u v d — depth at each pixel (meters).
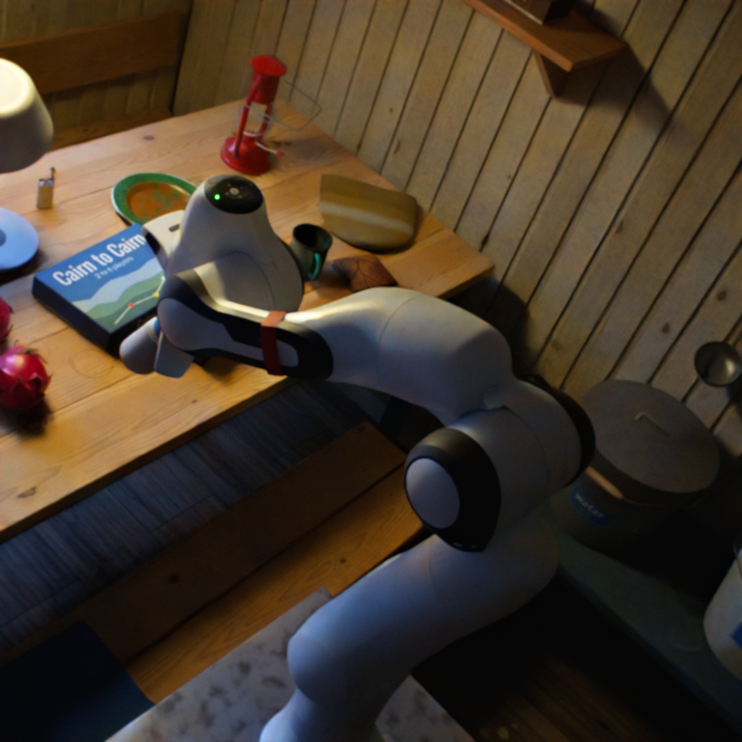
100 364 1.895
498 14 2.081
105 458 1.751
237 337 1.156
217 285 1.202
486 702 2.513
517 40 2.327
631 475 2.122
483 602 1.071
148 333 1.476
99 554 2.492
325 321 1.103
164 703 1.488
